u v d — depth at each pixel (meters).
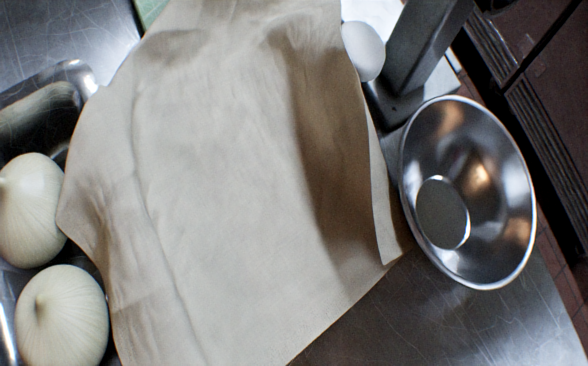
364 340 0.379
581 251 1.500
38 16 0.418
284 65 0.443
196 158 0.398
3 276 0.330
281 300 0.375
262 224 0.394
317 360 0.366
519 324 0.416
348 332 0.379
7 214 0.291
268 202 0.403
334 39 0.360
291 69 0.435
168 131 0.404
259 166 0.412
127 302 0.293
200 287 0.364
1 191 0.286
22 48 0.403
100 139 0.313
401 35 0.412
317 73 0.384
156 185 0.383
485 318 0.410
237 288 0.371
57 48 0.411
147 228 0.307
